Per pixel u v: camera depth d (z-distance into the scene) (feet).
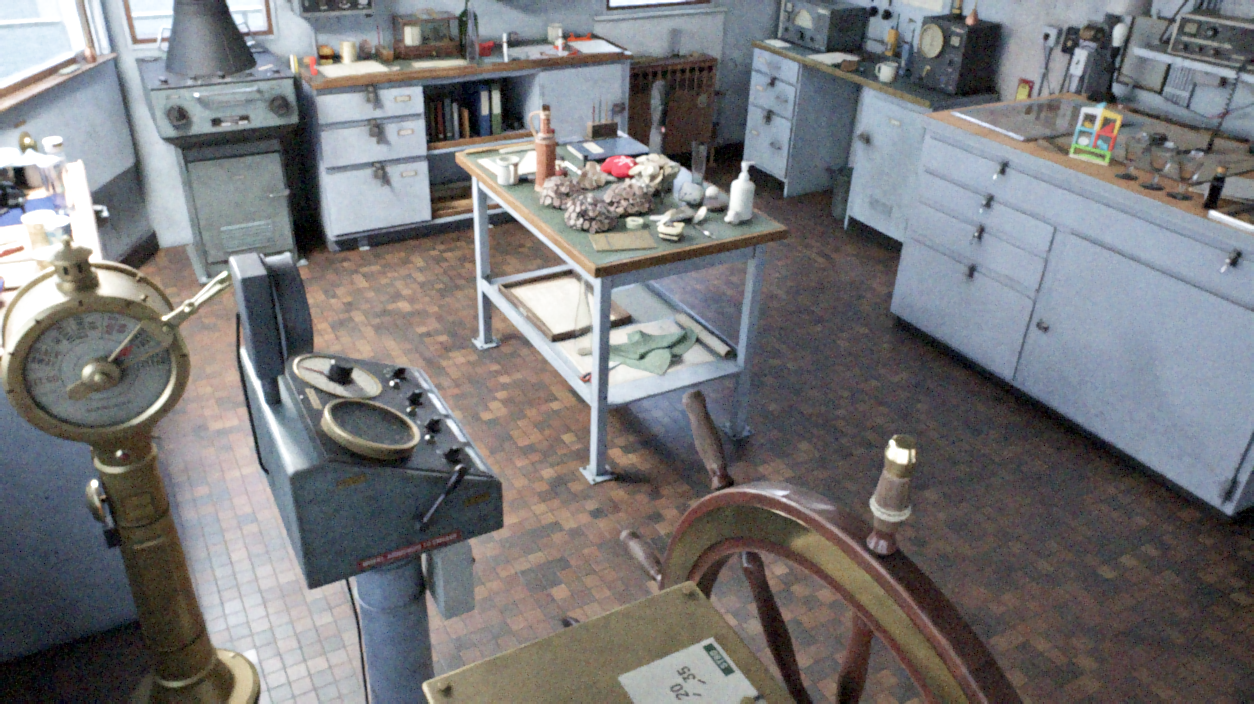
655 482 11.185
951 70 15.772
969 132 12.532
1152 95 13.907
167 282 15.250
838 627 9.299
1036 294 12.320
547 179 11.010
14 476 7.887
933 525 10.675
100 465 6.851
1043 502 11.097
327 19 15.996
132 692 8.294
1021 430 12.380
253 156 14.791
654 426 12.185
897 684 8.717
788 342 14.208
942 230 13.442
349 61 15.877
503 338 14.032
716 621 3.848
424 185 16.482
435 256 16.437
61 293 6.166
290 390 5.901
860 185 17.380
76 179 10.900
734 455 11.699
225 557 9.864
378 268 15.950
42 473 7.990
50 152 10.908
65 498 8.186
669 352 11.670
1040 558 10.258
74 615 8.733
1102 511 10.988
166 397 6.621
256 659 8.726
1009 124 12.811
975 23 15.461
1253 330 9.972
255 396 5.856
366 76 15.123
